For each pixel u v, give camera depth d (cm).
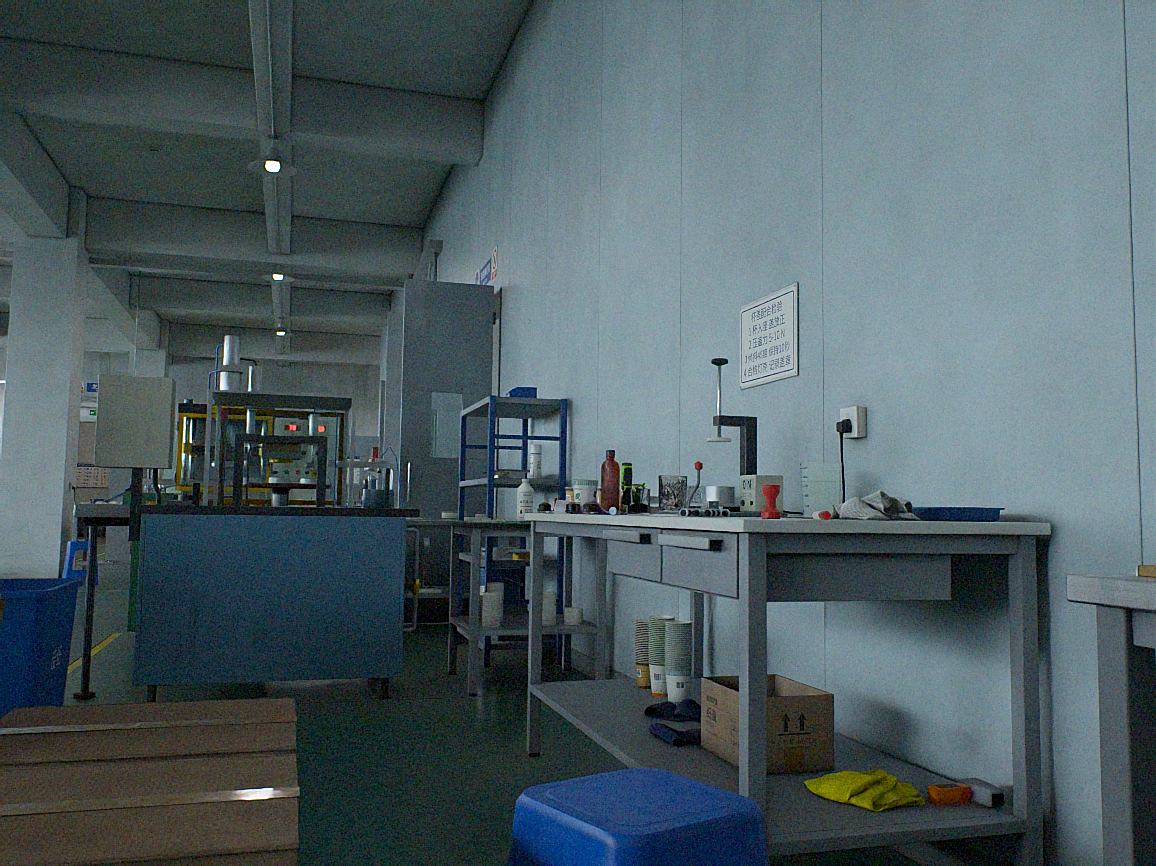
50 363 1114.0
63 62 784.3
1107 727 103.9
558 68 626.4
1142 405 185.9
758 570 187.0
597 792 140.5
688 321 402.8
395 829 264.9
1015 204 221.0
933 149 250.5
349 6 718.5
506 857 244.8
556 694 328.3
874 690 266.5
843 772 221.9
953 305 240.6
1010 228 222.3
